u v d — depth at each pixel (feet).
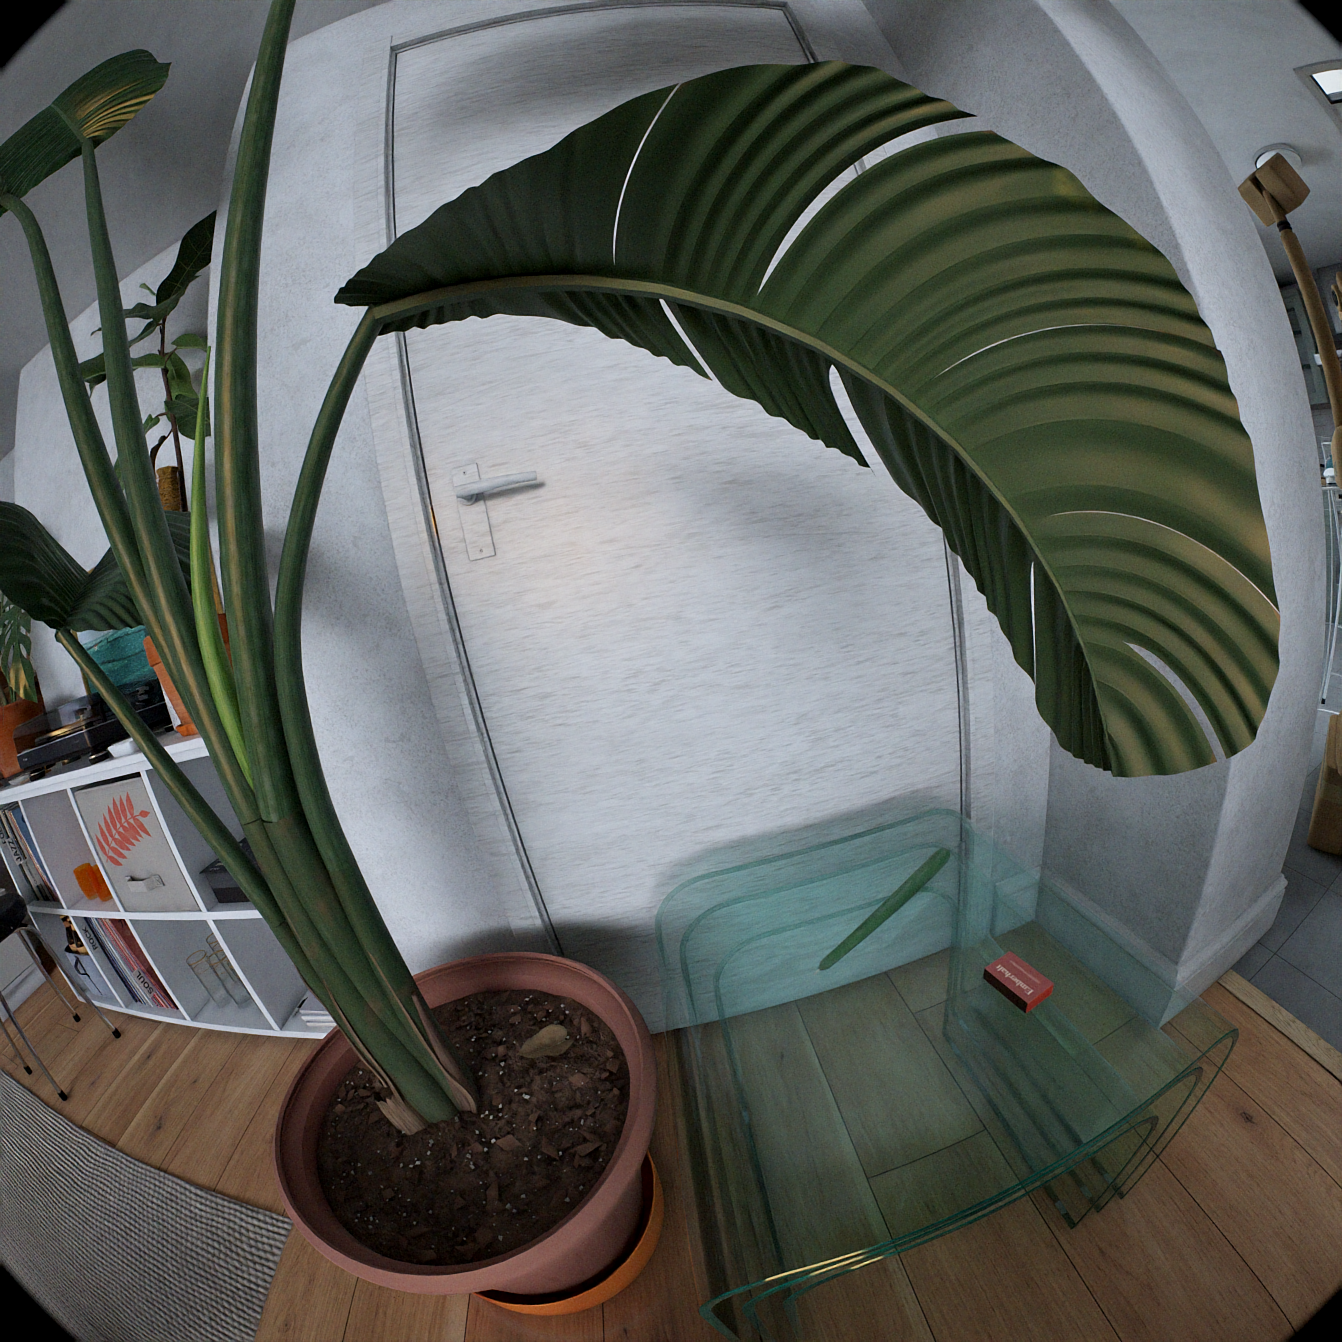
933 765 2.656
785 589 2.383
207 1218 1.101
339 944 1.238
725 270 0.710
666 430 2.189
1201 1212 0.666
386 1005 1.322
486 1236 0.961
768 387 0.942
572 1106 1.504
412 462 2.030
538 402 2.103
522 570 2.235
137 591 1.012
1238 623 0.536
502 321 2.009
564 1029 1.866
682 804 2.527
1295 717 1.531
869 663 2.499
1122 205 1.203
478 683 2.305
